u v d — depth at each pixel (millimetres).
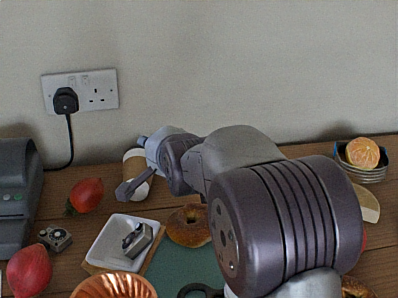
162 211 870
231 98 995
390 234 811
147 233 716
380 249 781
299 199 287
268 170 307
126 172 891
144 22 873
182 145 521
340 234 287
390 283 716
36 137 963
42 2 817
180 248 791
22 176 802
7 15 817
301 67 983
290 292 284
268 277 280
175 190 517
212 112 1005
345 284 684
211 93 980
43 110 933
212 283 726
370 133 1112
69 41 867
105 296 631
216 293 696
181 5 868
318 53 971
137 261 705
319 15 925
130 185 654
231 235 293
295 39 945
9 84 889
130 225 784
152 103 969
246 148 353
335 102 1046
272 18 912
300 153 1030
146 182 881
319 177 299
